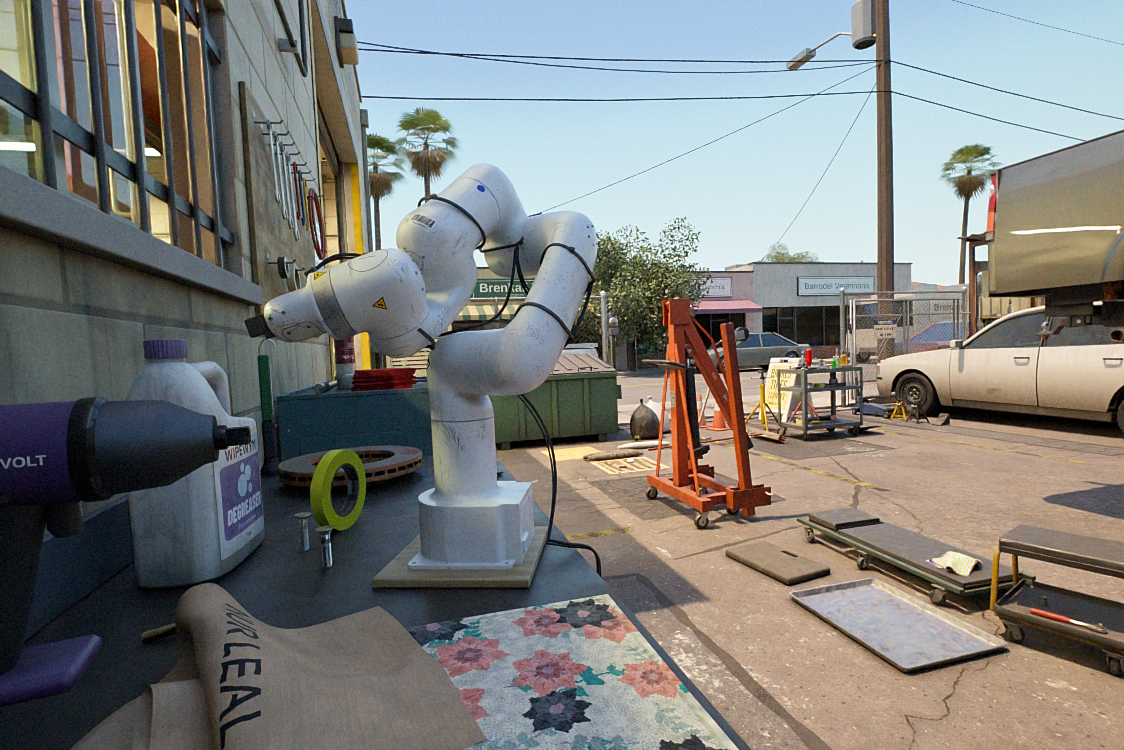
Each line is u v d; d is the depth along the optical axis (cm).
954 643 201.4
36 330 61.2
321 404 156.1
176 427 37.5
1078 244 291.1
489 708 40.5
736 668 192.4
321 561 72.6
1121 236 272.7
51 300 64.2
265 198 163.4
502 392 64.0
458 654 48.0
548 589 61.3
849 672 187.2
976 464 472.8
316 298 56.3
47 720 41.6
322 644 50.6
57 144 74.0
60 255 66.6
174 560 65.0
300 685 38.2
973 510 351.3
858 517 304.6
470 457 67.2
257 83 168.5
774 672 189.2
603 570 282.7
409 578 63.1
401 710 39.6
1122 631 183.3
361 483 90.6
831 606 233.7
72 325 67.9
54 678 34.6
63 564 60.3
